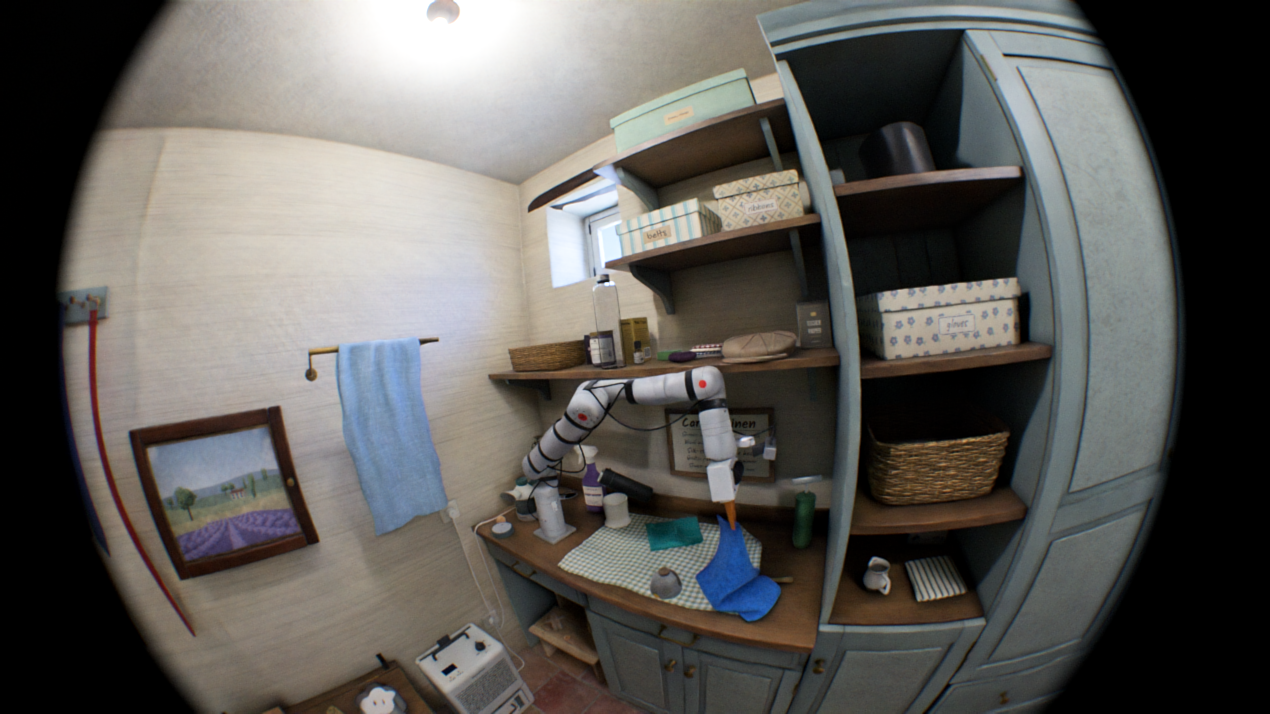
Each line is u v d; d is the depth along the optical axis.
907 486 0.441
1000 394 0.403
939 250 0.605
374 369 0.748
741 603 0.596
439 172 1.162
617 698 0.867
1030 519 0.217
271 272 0.620
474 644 0.808
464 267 1.274
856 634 0.405
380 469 0.709
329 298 0.797
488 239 1.386
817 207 0.628
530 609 1.247
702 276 1.059
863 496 0.538
